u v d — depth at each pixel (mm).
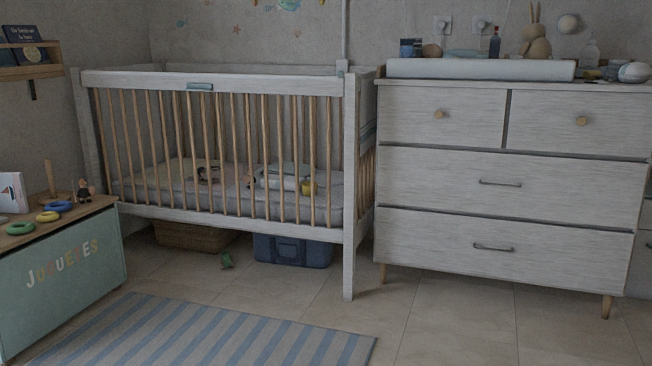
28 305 1660
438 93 1783
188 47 2634
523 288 2102
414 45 1890
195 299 2026
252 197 2026
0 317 1564
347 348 1697
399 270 2266
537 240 1822
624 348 1702
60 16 2130
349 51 2361
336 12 2327
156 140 2648
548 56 1810
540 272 1854
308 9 2366
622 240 1727
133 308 1951
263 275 2224
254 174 2433
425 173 1885
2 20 1881
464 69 1761
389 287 2115
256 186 2243
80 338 1757
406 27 2245
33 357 1667
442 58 1797
